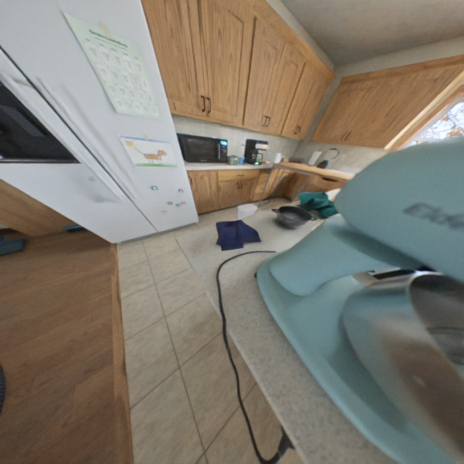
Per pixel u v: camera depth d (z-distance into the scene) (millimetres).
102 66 488
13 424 474
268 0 986
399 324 108
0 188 910
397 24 1074
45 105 486
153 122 682
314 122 2153
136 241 1291
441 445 87
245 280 276
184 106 995
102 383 571
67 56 441
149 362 637
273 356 182
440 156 73
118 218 981
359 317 144
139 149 735
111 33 451
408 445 122
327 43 1358
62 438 464
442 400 80
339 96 1615
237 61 966
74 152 582
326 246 149
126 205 939
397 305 117
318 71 1378
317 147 2285
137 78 550
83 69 473
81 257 1073
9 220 1033
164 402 549
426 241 81
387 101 1365
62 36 414
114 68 504
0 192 921
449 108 1318
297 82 1345
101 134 616
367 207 101
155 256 1167
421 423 94
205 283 260
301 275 206
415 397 91
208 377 620
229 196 1786
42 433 467
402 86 1262
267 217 522
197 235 380
